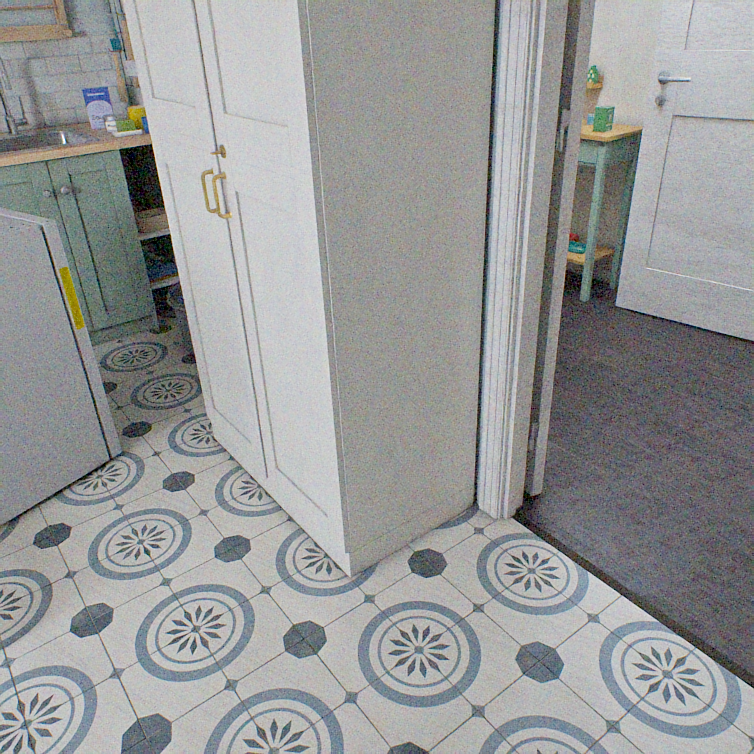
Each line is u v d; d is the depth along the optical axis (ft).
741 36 8.229
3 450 6.549
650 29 9.674
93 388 7.206
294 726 4.788
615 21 10.052
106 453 7.569
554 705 4.841
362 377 5.112
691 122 8.975
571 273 12.127
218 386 7.206
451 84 4.568
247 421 6.817
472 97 4.722
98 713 4.949
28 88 10.173
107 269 9.880
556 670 5.086
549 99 4.693
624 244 11.056
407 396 5.509
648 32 9.711
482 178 5.082
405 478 5.906
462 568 6.020
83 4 10.197
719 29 8.357
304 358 5.224
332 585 5.913
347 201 4.414
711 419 7.899
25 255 6.233
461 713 4.817
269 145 4.501
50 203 9.064
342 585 5.908
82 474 7.376
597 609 5.565
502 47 4.617
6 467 6.620
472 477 6.539
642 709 4.789
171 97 5.635
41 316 6.513
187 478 7.346
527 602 5.657
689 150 9.126
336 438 5.203
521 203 5.001
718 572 5.861
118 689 5.113
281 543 6.399
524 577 5.897
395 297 5.004
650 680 4.985
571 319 10.444
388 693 4.978
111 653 5.399
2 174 8.604
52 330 6.645
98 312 10.015
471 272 5.407
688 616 5.469
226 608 5.743
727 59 8.395
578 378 8.859
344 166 4.297
